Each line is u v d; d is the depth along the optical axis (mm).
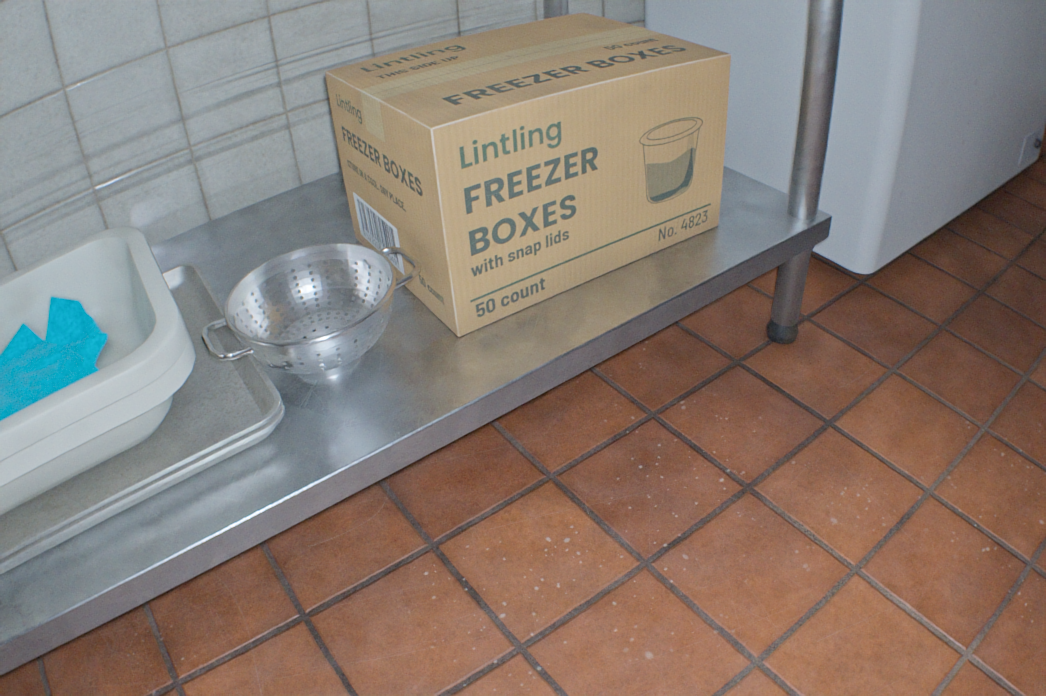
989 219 1299
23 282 641
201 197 970
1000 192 1398
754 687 618
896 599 677
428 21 1053
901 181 987
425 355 701
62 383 605
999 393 906
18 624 450
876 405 904
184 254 888
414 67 729
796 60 983
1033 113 1296
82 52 749
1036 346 982
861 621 662
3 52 672
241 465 593
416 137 612
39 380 599
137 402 521
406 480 841
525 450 873
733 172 995
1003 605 650
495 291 717
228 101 924
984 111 1093
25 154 761
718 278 795
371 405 648
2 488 491
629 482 827
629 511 795
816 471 823
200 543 528
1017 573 678
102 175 853
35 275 648
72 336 679
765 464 837
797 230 865
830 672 621
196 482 577
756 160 1138
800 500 791
